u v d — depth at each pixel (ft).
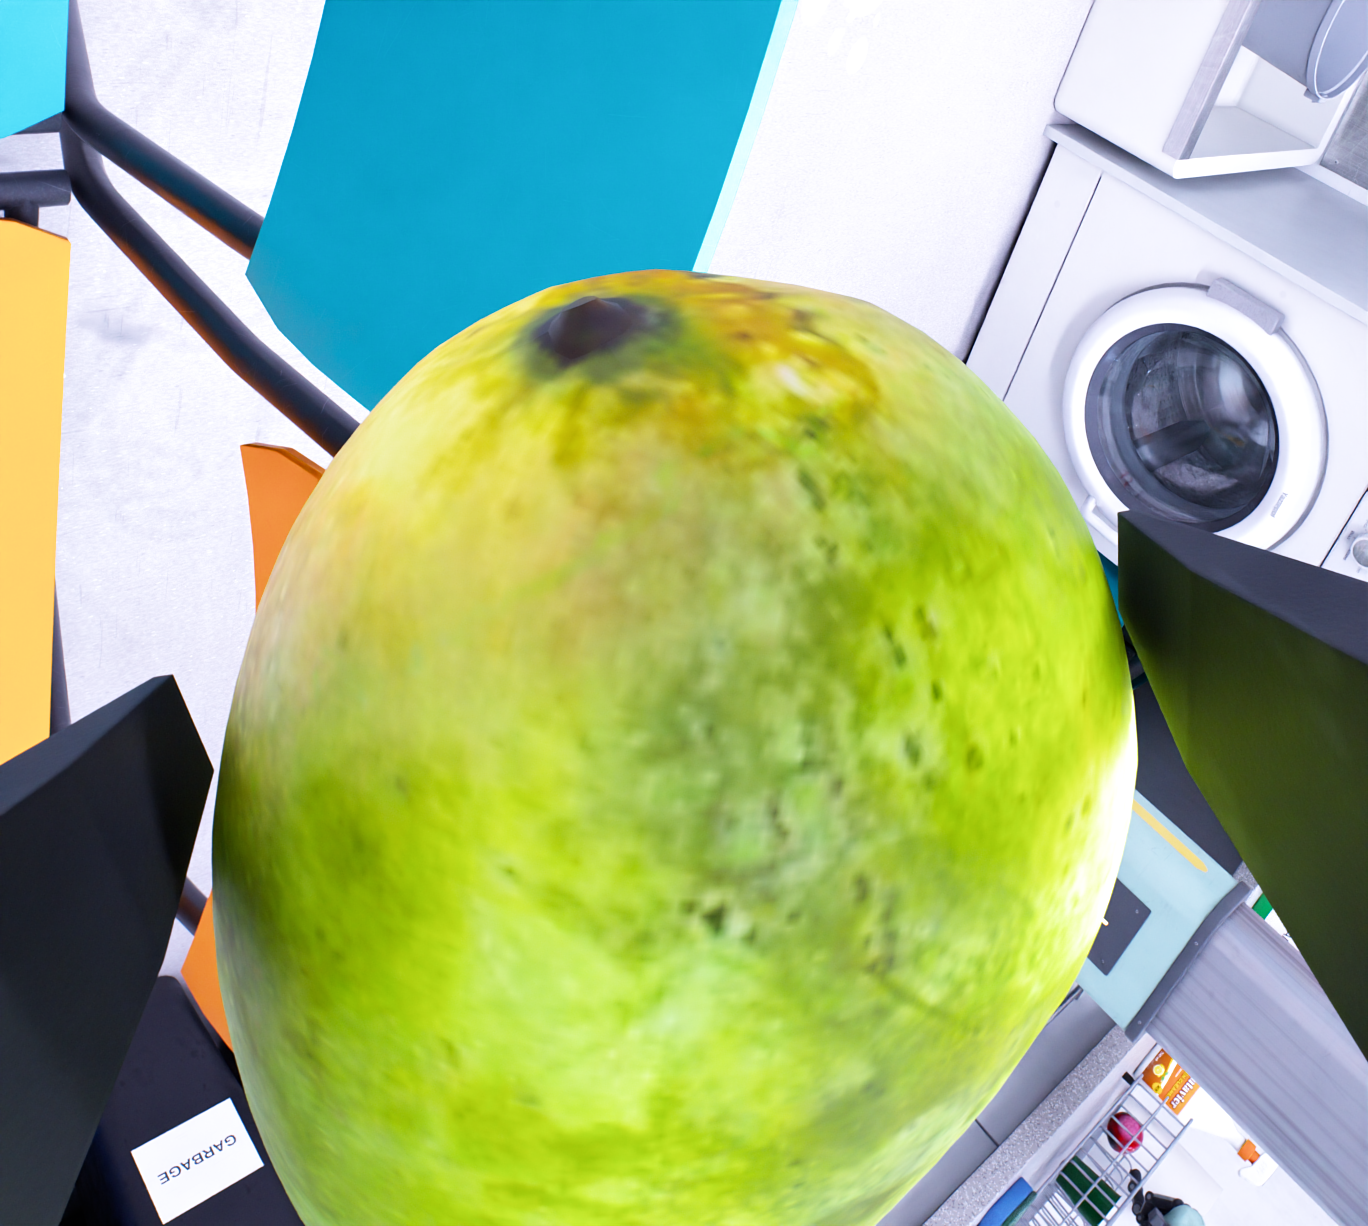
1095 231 6.861
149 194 3.563
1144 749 8.134
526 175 1.381
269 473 1.737
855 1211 0.298
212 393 4.054
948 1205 5.247
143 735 0.285
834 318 0.266
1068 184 6.955
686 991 0.226
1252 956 4.692
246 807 0.253
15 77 1.815
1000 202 6.979
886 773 0.232
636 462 0.225
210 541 4.354
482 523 0.224
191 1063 5.045
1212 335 6.325
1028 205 7.219
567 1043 0.228
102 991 0.255
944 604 0.241
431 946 0.228
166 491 4.119
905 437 0.248
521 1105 0.236
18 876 0.235
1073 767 0.271
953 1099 0.287
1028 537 0.266
